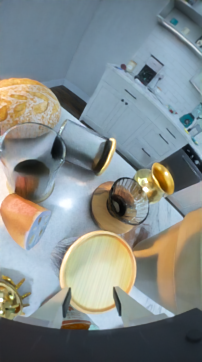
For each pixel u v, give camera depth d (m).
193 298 0.102
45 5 0.600
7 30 0.605
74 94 2.102
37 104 0.258
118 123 1.579
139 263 0.241
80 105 2.025
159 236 0.243
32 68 1.259
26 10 0.541
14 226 0.166
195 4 0.523
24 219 0.169
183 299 0.113
